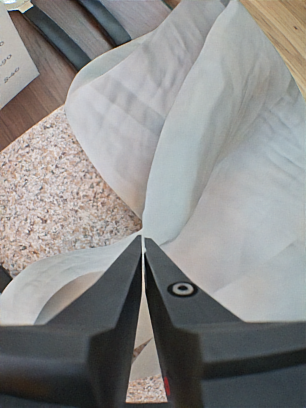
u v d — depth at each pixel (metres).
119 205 0.273
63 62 0.274
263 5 0.310
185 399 0.064
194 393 0.053
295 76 0.309
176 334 0.069
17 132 0.265
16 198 0.261
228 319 0.072
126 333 0.086
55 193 0.266
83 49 0.277
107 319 0.072
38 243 0.261
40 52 0.271
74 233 0.266
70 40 0.263
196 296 0.082
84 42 0.278
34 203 0.263
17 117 0.266
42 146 0.266
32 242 0.261
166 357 0.084
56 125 0.269
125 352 0.086
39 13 0.261
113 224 0.271
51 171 0.266
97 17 0.268
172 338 0.073
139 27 0.286
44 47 0.272
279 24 0.311
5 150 0.261
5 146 0.263
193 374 0.055
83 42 0.278
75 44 0.264
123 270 0.096
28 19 0.261
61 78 0.273
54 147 0.268
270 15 0.311
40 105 0.269
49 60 0.272
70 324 0.070
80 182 0.269
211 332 0.050
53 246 0.263
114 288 0.086
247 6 0.307
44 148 0.266
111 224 0.271
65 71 0.274
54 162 0.267
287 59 0.309
